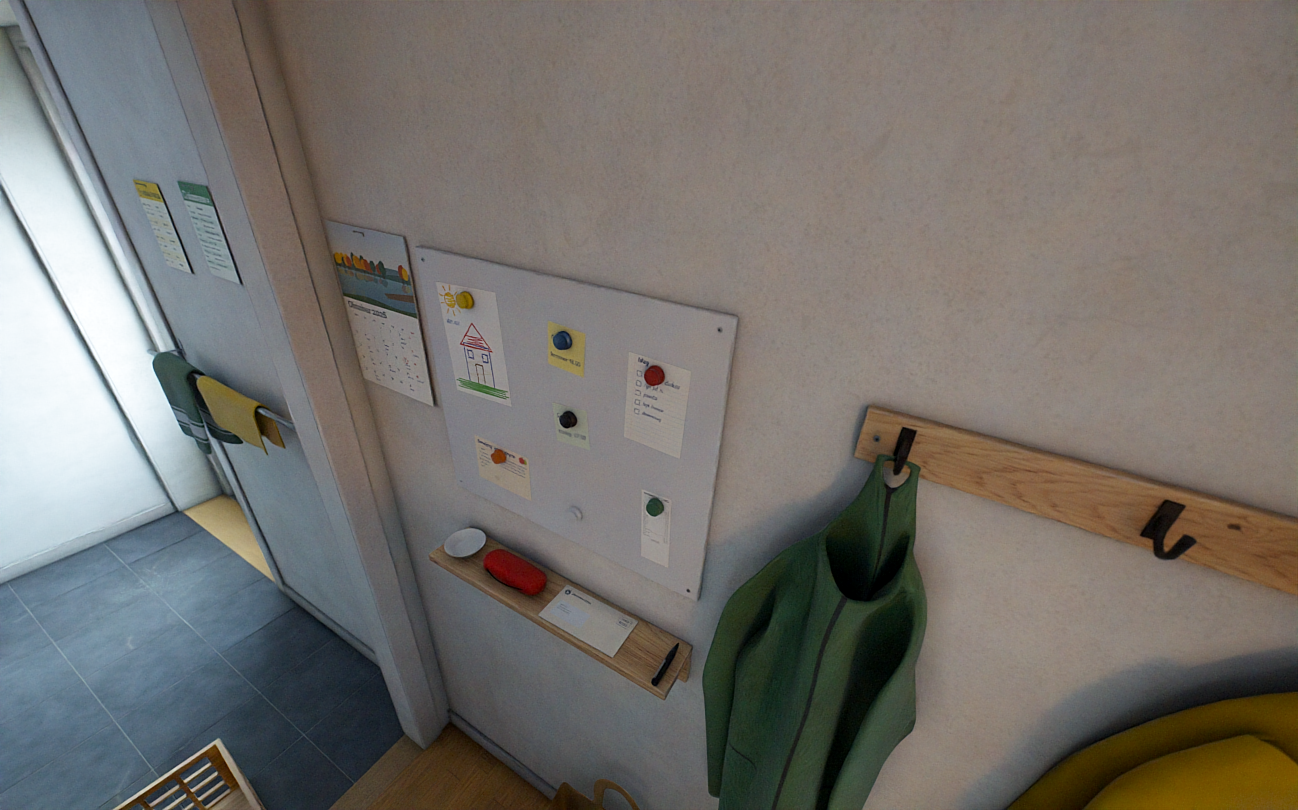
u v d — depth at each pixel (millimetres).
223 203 870
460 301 799
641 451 759
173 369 1440
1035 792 652
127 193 1337
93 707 1707
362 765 1616
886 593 539
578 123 605
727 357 620
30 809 1446
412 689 1529
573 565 997
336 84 782
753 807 743
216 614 2068
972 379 504
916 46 422
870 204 486
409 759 1643
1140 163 385
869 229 496
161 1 724
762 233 549
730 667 773
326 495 1184
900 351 527
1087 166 400
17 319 1961
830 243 519
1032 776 660
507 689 1417
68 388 2135
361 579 1300
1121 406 452
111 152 1284
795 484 659
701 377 651
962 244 463
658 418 715
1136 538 475
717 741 893
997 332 477
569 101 599
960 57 412
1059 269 435
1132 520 471
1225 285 389
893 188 472
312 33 764
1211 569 468
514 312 774
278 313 933
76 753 1581
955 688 664
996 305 469
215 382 1374
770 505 694
